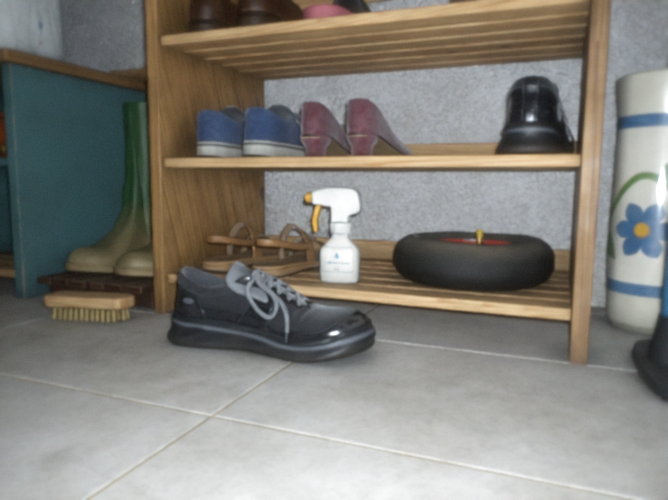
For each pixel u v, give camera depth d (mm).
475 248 842
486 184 1139
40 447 499
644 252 870
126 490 431
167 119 974
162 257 985
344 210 907
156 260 990
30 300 1101
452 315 1007
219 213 1139
